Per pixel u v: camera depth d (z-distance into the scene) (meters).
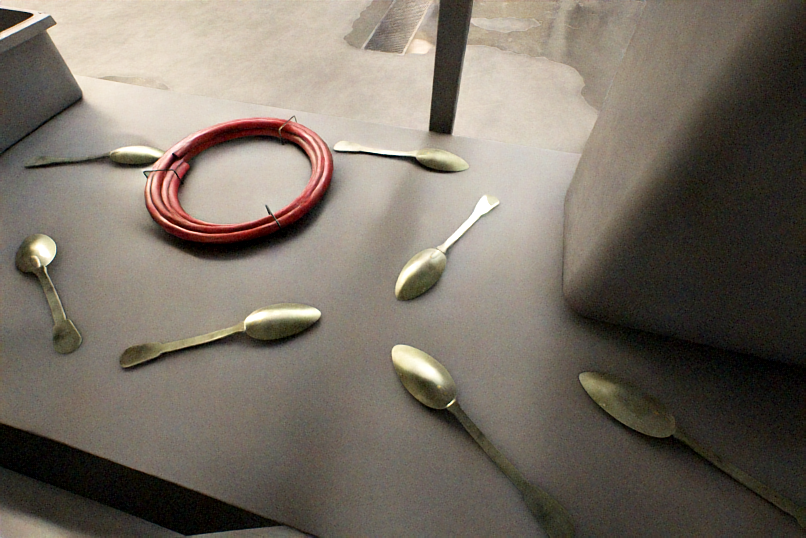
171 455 0.342
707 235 0.264
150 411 0.365
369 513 0.312
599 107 0.984
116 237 0.498
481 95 1.033
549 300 0.425
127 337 0.412
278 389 0.374
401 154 0.572
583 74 1.082
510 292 0.433
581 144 0.897
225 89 1.087
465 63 1.139
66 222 0.517
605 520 0.306
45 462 0.524
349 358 0.391
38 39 0.612
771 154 0.206
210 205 0.529
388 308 0.425
